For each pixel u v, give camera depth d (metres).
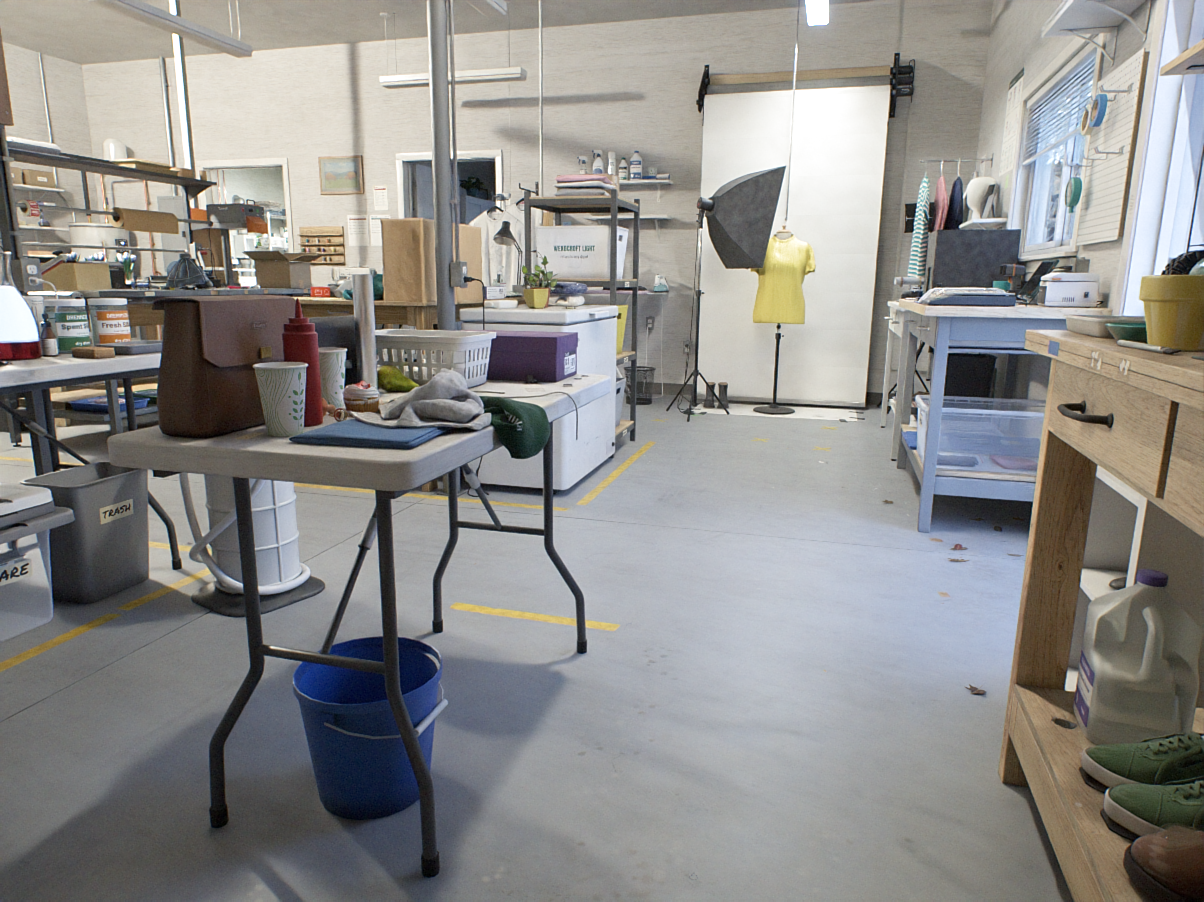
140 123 7.967
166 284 5.055
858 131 5.877
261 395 1.230
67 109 7.905
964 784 1.600
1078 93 3.810
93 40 7.182
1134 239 2.695
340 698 1.624
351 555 2.884
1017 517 3.434
